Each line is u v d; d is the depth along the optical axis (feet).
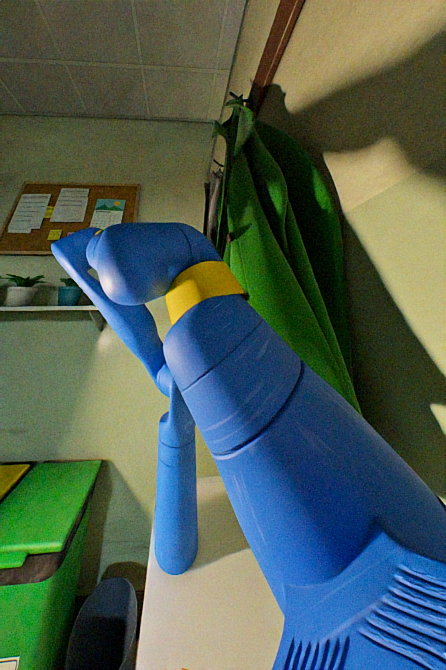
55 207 3.718
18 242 3.386
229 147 1.441
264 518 0.178
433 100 0.530
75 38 3.639
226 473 0.217
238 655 0.700
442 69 0.510
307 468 0.178
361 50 0.742
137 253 0.342
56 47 3.754
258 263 0.778
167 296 0.426
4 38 3.612
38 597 1.291
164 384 1.308
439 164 0.519
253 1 1.818
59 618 1.404
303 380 0.238
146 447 2.343
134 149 4.698
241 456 0.203
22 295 2.581
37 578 1.320
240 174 1.114
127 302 0.376
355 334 0.767
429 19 0.535
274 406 0.212
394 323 0.628
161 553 0.977
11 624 1.237
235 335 0.265
